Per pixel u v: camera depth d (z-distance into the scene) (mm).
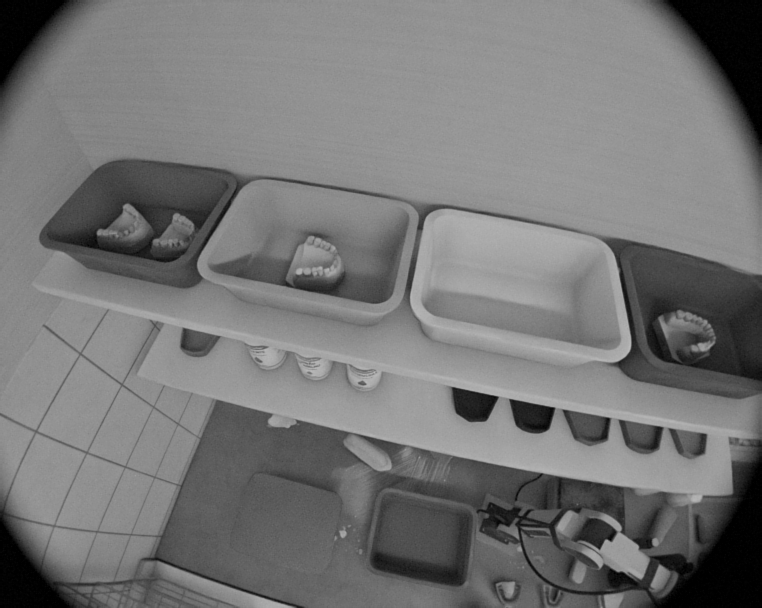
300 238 506
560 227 477
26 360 507
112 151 536
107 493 734
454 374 403
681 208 405
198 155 512
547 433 680
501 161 421
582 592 599
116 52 396
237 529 919
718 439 663
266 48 368
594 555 606
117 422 744
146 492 883
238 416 1180
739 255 430
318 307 405
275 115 435
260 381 727
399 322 438
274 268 477
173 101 443
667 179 381
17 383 494
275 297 406
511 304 453
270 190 470
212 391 713
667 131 339
